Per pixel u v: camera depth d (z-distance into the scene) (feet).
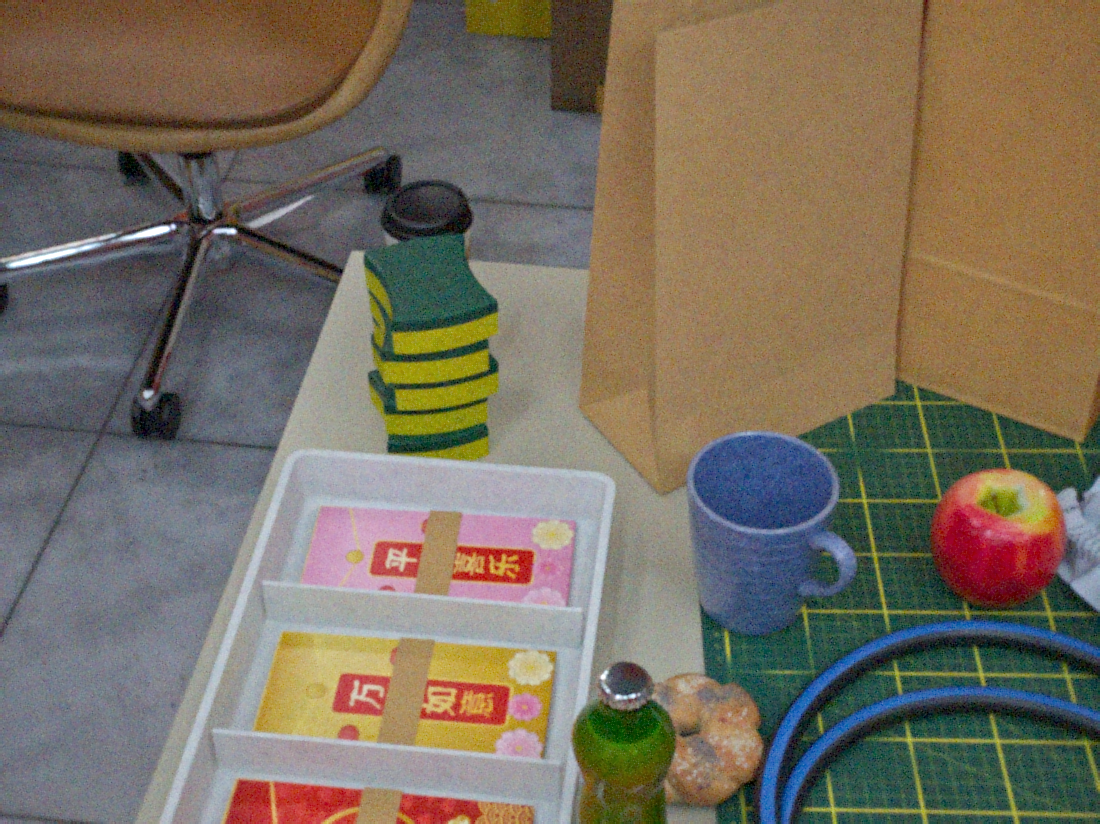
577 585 3.834
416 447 4.059
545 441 4.185
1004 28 3.716
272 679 3.620
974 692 3.546
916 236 4.084
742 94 3.561
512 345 4.449
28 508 7.623
